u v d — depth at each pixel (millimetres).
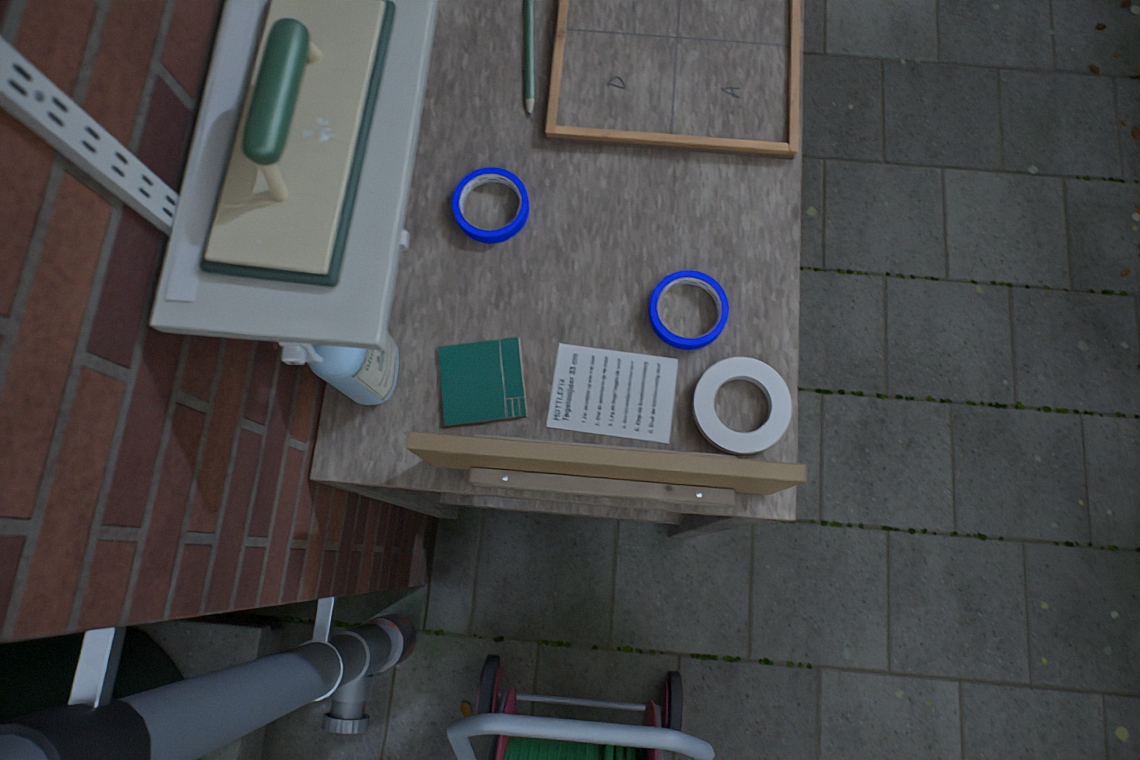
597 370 984
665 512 1552
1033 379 1860
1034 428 1829
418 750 1657
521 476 905
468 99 1084
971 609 1726
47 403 498
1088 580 1741
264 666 987
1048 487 1794
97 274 536
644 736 894
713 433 944
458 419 963
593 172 1055
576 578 1746
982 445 1820
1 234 450
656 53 1089
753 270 1018
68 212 503
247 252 570
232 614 1730
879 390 1854
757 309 1005
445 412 965
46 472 502
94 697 657
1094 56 2085
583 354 989
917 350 1879
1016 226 1960
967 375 1863
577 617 1725
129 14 548
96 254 533
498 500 1559
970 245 1947
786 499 943
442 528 1774
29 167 467
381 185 602
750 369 964
